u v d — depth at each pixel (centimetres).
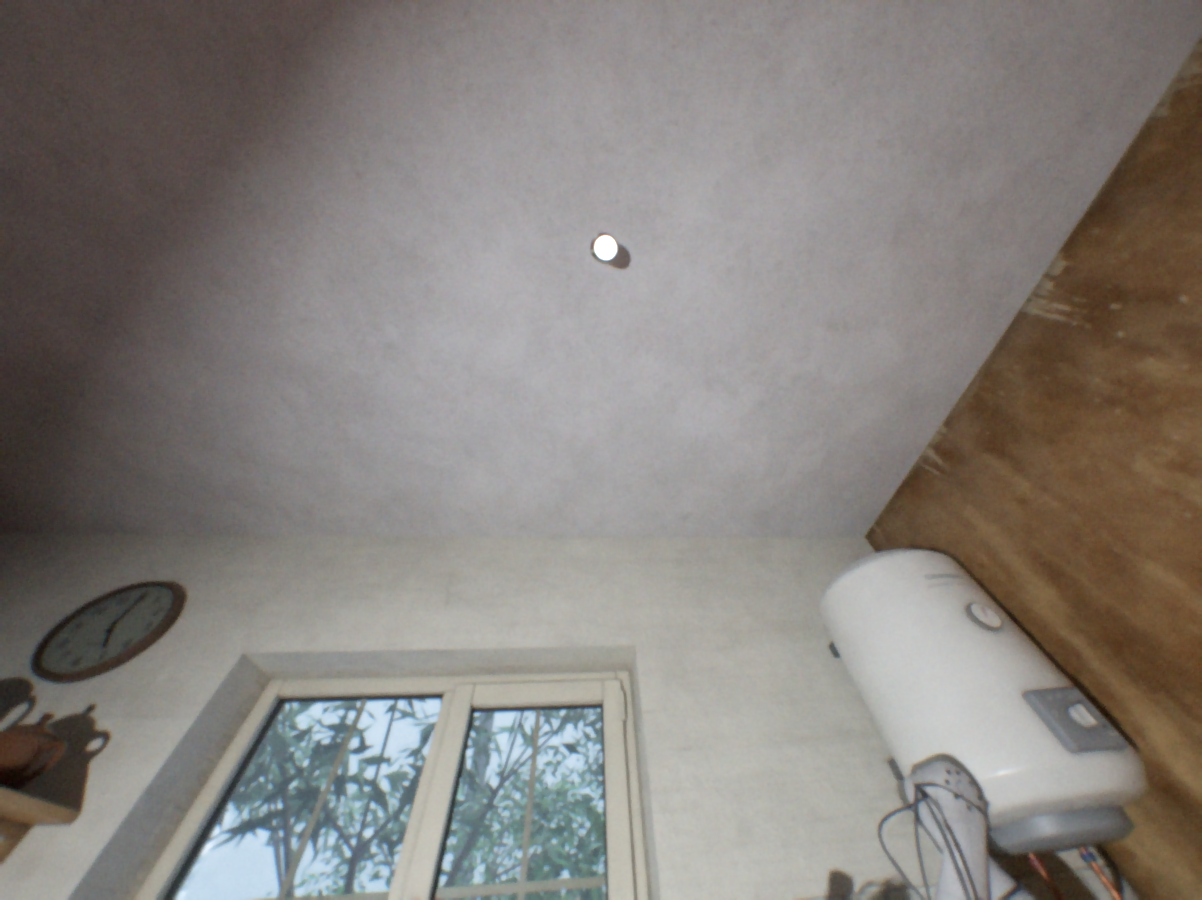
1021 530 106.8
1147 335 83.1
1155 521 81.2
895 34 73.4
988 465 116.2
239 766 103.7
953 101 80.0
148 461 121.8
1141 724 82.1
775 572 148.0
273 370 106.4
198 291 93.2
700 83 76.2
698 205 88.9
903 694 86.9
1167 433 79.8
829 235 94.3
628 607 131.3
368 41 69.9
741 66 75.0
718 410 123.1
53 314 94.1
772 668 117.7
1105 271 90.3
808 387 120.0
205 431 116.5
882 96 78.9
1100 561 90.0
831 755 100.0
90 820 79.9
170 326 97.6
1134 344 85.1
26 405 107.9
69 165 77.4
